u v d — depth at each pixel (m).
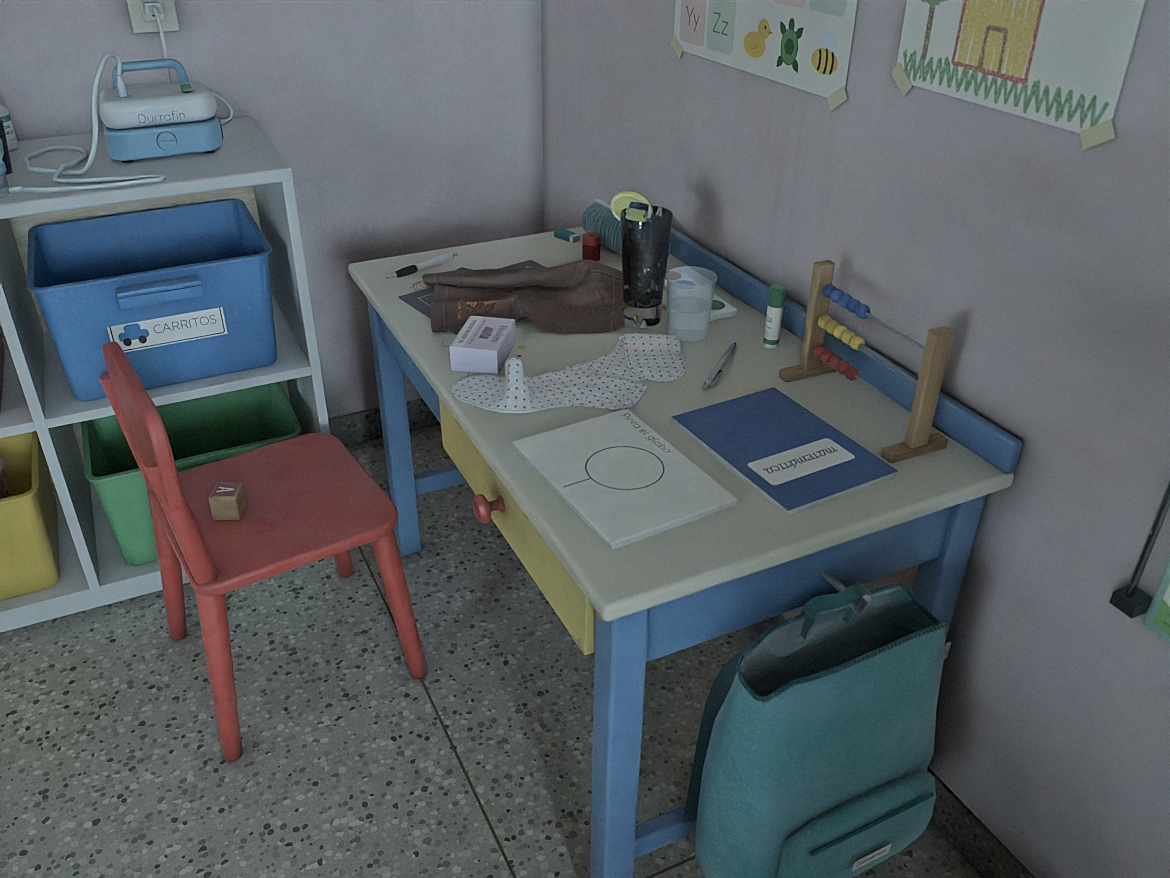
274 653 1.577
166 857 1.255
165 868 1.242
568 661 1.567
